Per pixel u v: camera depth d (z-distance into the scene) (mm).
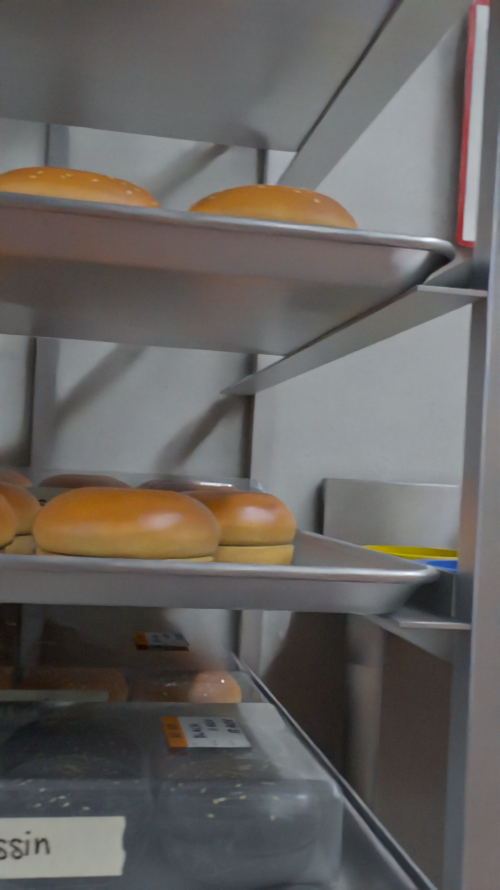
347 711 1099
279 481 1147
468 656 475
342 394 1162
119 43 597
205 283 495
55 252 456
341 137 728
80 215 444
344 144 742
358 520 1138
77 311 607
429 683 1177
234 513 602
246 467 1140
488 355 474
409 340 1177
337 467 1160
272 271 473
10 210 442
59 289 535
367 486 1140
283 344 704
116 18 565
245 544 604
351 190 1166
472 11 1166
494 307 475
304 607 476
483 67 1166
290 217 484
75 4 551
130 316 615
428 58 1184
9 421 1092
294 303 538
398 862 555
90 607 1107
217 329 649
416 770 1174
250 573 454
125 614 1114
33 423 1087
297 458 1151
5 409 1092
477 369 484
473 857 470
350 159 1166
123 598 459
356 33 567
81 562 441
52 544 480
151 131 746
